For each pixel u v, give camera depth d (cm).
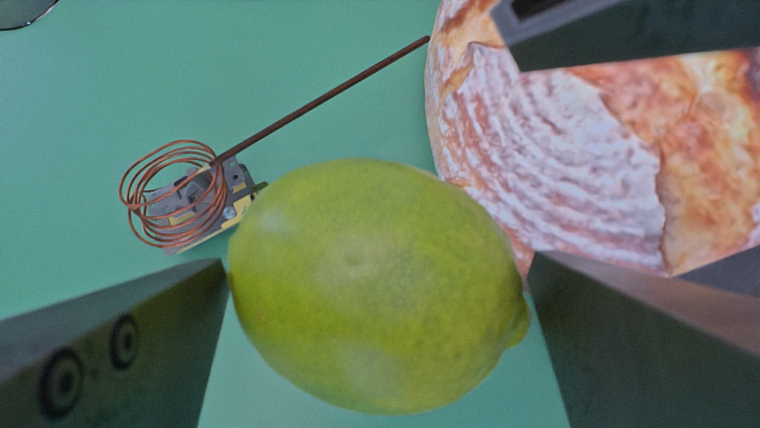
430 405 10.2
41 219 29.2
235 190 26.5
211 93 31.0
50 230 29.0
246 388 25.2
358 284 9.0
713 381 5.4
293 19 32.2
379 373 9.3
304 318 9.2
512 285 10.3
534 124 18.9
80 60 32.7
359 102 29.9
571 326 9.5
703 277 11.8
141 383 7.4
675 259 17.9
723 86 16.7
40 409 5.1
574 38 5.9
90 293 8.0
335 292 9.0
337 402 10.4
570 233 19.1
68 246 28.5
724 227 17.1
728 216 17.0
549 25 5.9
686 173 17.0
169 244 23.9
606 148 17.3
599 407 8.3
